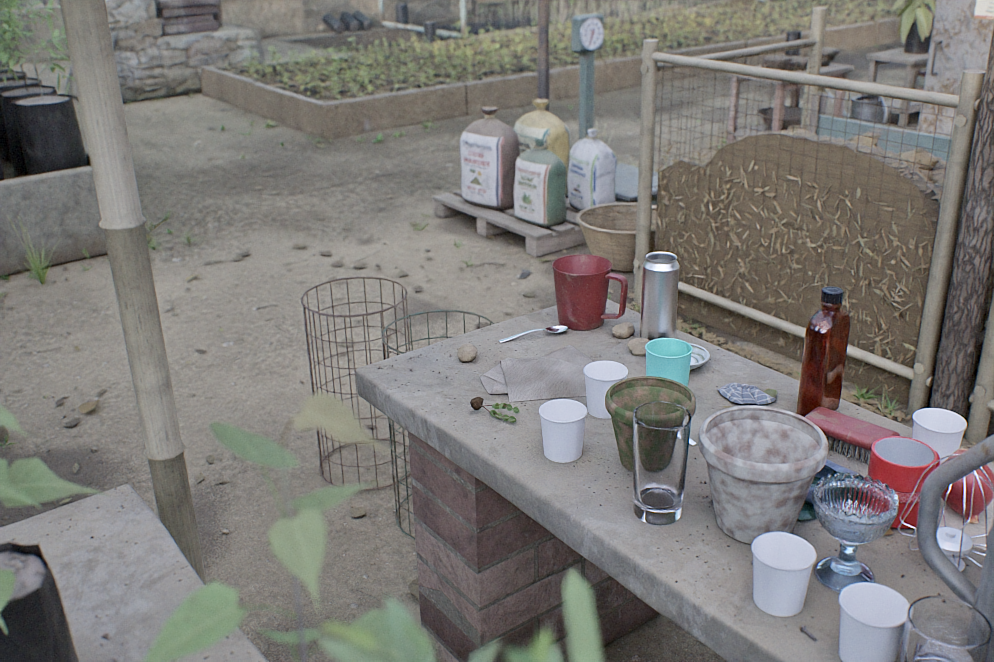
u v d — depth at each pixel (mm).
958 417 1426
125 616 994
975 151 2491
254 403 3055
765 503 1228
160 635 569
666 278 1773
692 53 8055
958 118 2517
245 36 8085
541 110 4592
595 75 7513
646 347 1602
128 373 3272
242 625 2123
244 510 2519
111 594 1027
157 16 7895
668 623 2097
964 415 2754
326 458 2744
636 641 2048
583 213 4123
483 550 1716
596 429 1560
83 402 3089
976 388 2672
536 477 1435
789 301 3186
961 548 1198
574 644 432
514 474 1449
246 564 2317
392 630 421
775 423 1328
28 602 803
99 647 954
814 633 1123
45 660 828
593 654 427
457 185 5300
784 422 1321
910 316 2848
